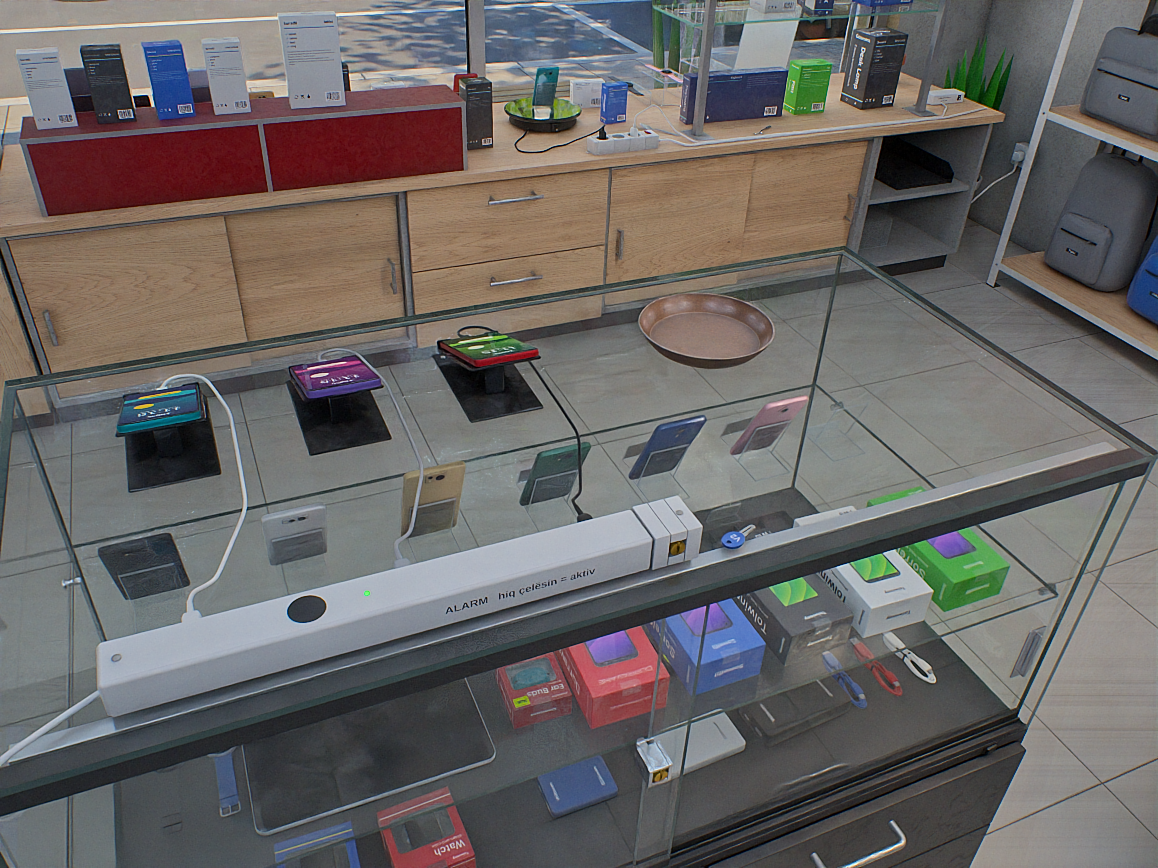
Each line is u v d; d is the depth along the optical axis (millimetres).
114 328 2550
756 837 1211
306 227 2629
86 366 2576
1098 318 3212
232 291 2623
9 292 2376
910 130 3198
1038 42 3666
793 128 3106
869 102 3299
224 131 2377
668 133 3018
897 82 3302
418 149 2597
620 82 3044
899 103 3386
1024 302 3515
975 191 4104
